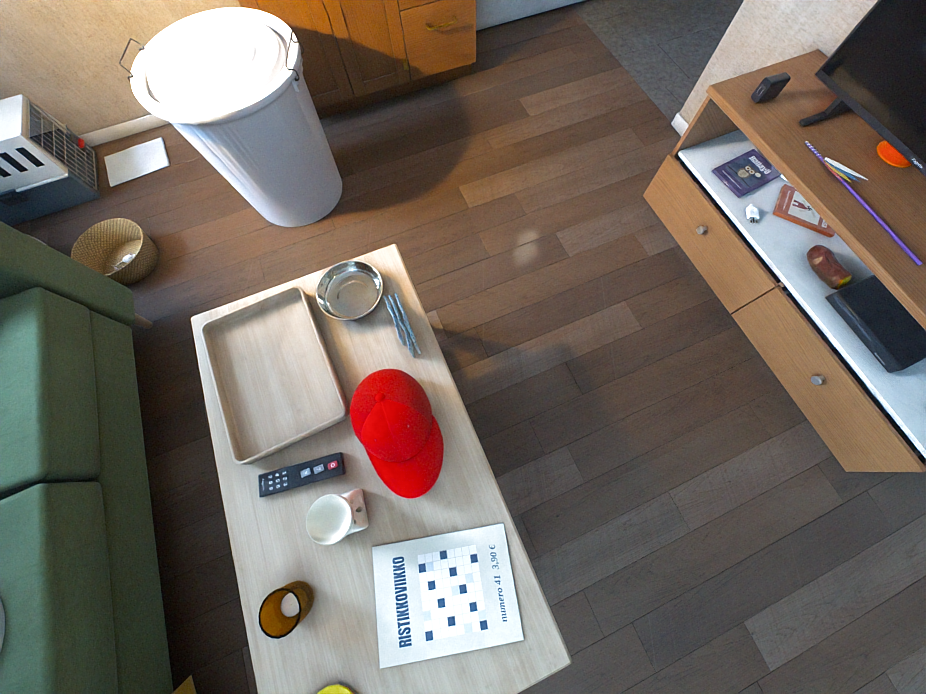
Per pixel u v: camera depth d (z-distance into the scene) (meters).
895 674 0.994
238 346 0.854
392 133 1.698
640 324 1.359
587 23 1.971
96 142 1.676
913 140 0.860
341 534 0.644
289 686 0.640
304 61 1.448
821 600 1.055
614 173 1.608
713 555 1.097
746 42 1.290
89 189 1.535
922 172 0.867
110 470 0.948
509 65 1.855
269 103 1.032
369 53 1.517
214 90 1.014
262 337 0.862
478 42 1.919
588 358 1.314
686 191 1.282
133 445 1.044
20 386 0.840
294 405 0.805
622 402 1.259
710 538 1.113
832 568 1.083
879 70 0.868
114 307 1.153
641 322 1.362
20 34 1.300
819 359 1.067
